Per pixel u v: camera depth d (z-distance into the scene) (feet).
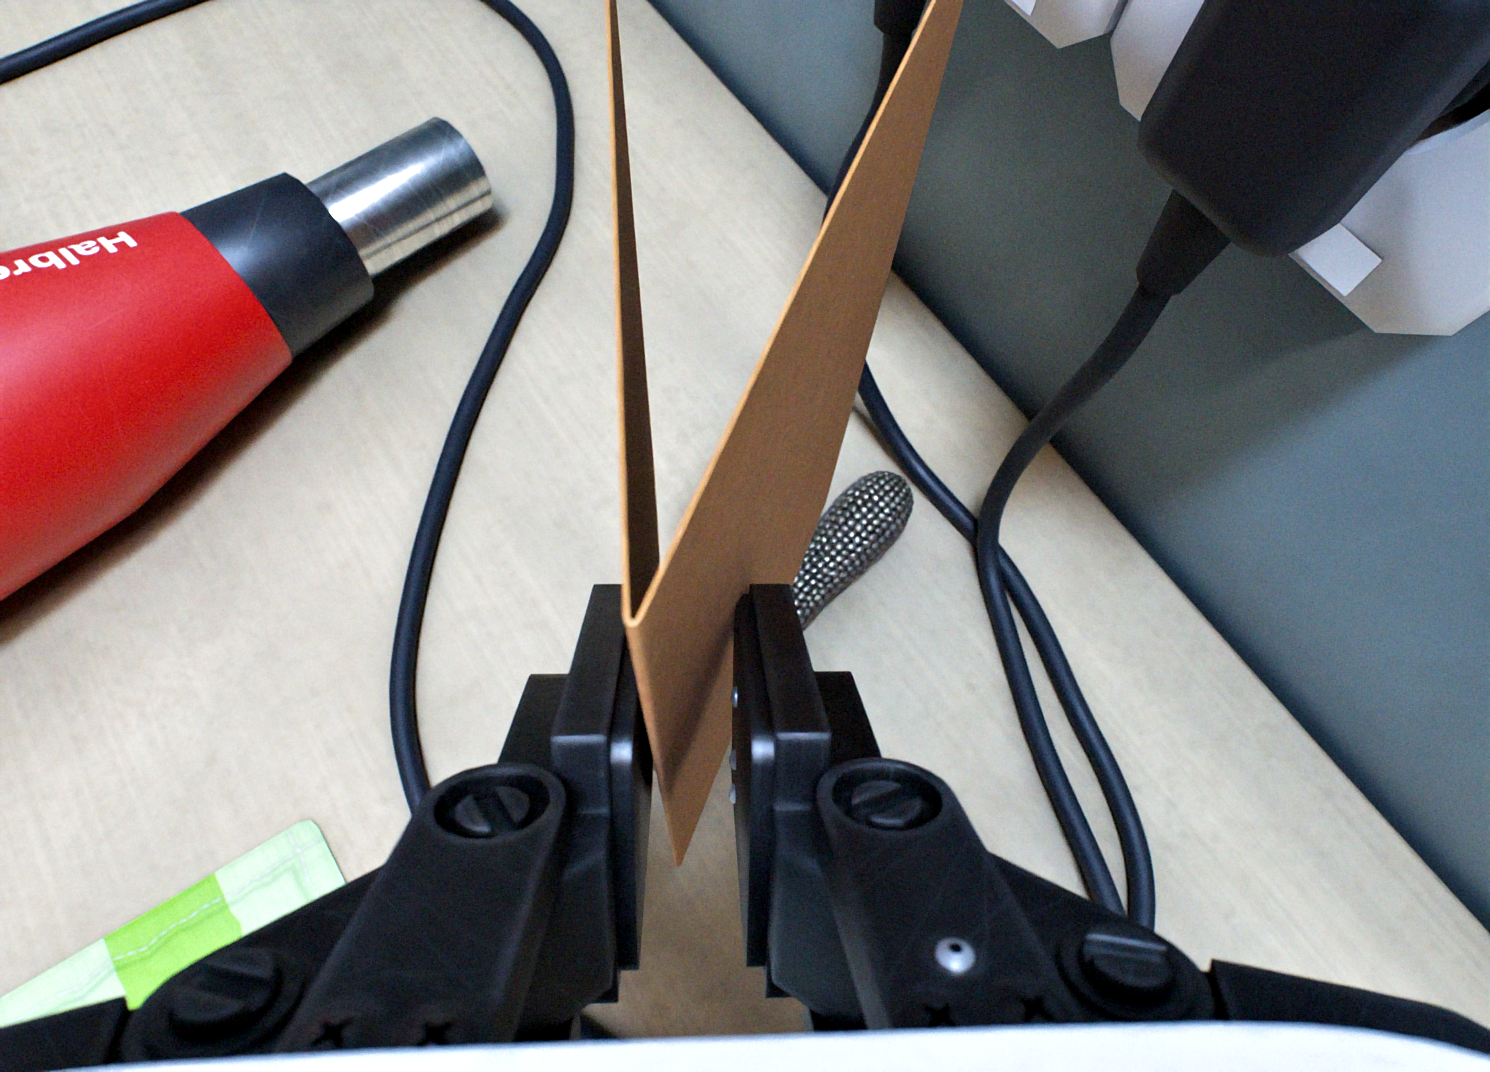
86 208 1.055
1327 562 0.764
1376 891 0.809
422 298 1.026
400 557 0.894
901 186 0.402
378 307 1.018
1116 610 0.911
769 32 1.075
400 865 0.212
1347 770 0.872
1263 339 0.706
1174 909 0.793
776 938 0.261
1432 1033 0.201
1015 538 0.939
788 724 0.264
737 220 1.099
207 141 1.108
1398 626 0.735
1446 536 0.658
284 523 0.903
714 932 0.767
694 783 0.484
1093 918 0.225
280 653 0.848
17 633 0.842
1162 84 0.448
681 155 1.139
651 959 0.756
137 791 0.789
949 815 0.236
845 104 1.020
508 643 0.864
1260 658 0.898
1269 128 0.405
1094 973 0.202
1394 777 0.824
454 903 0.200
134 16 1.170
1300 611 0.819
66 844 0.769
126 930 0.741
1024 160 0.828
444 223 0.984
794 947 0.256
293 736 0.816
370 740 0.819
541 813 0.243
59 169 1.077
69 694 0.821
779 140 1.185
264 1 1.218
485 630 0.868
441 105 1.155
